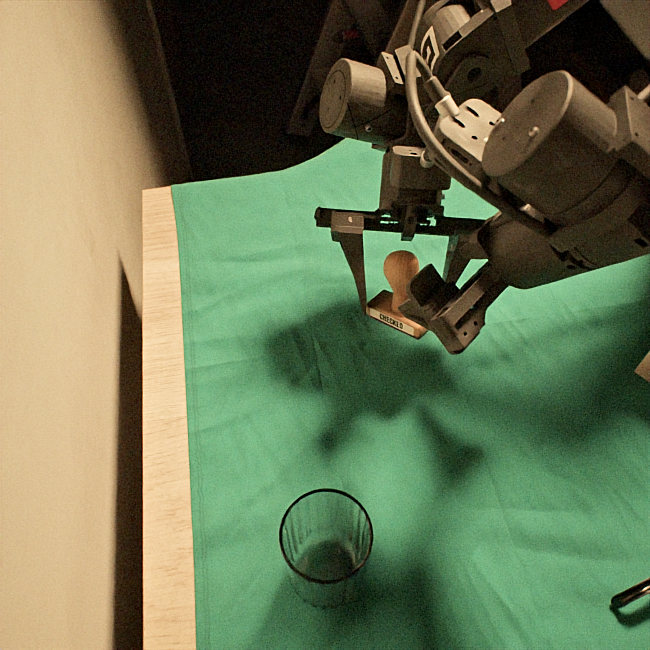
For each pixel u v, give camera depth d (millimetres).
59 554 472
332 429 585
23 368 454
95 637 525
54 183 590
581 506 543
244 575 510
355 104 512
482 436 581
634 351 635
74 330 587
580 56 2527
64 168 630
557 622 489
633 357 631
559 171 312
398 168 475
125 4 1196
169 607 497
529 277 407
